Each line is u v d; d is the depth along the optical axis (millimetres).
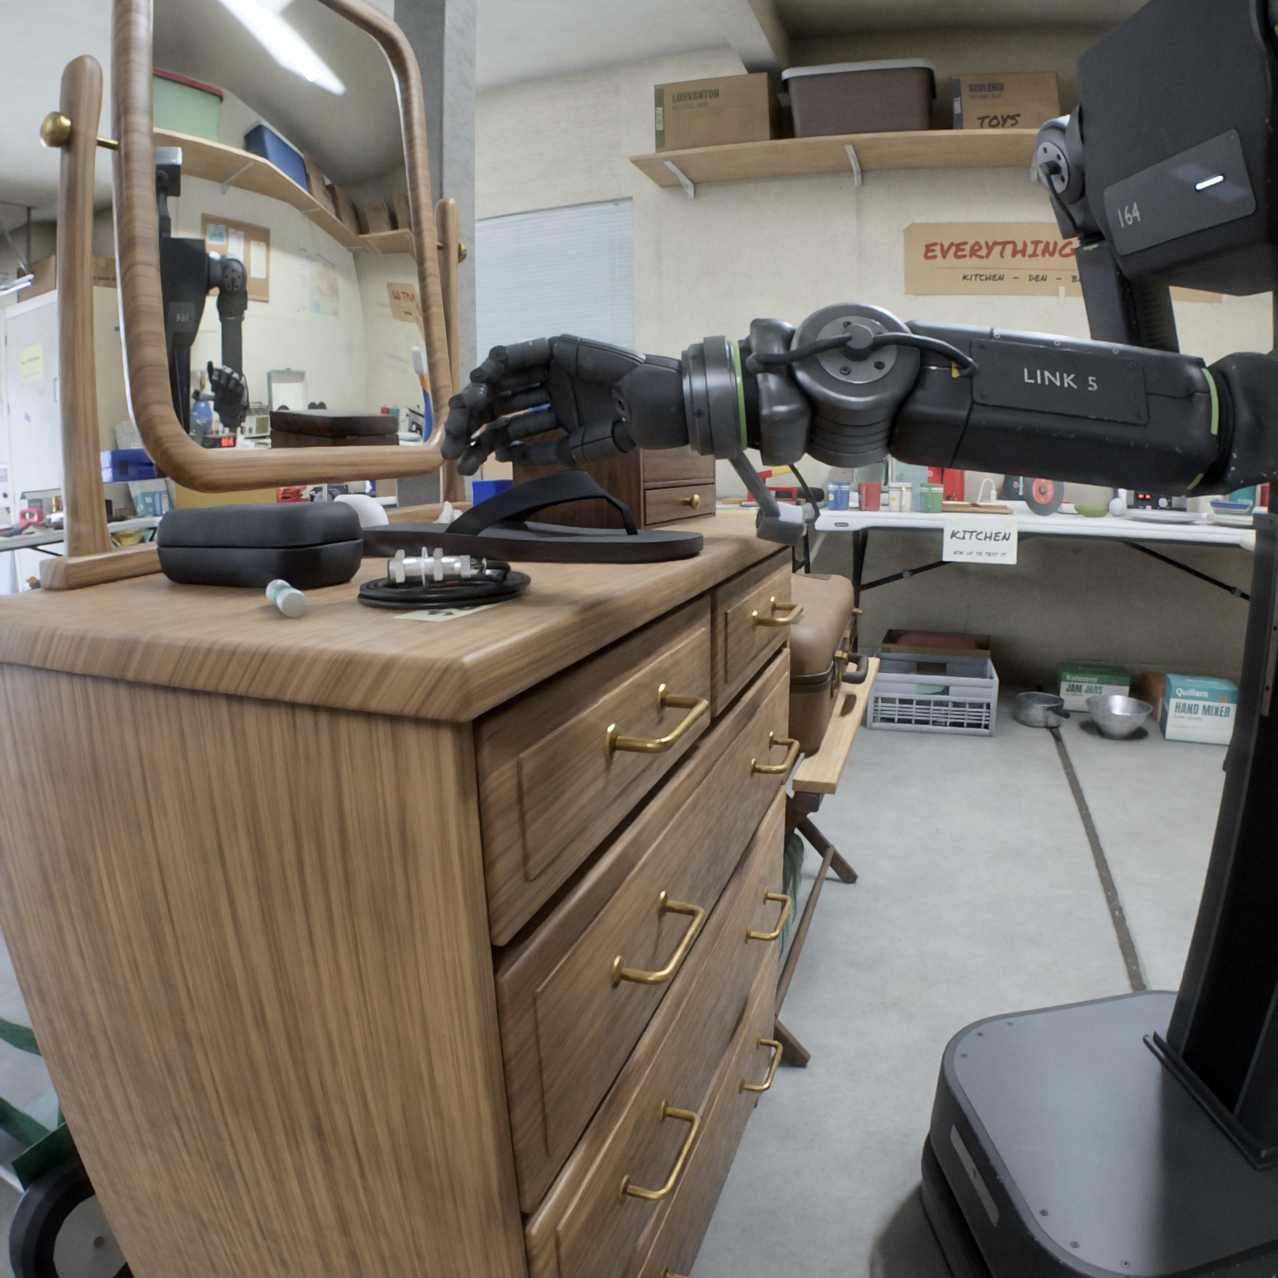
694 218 3517
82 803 446
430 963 371
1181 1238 612
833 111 2910
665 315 3655
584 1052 472
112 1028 493
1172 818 2082
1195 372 388
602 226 3707
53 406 4471
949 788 2390
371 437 846
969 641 3289
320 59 747
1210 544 2411
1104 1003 988
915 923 1685
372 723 352
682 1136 716
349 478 807
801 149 3012
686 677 620
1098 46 636
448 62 1019
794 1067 1272
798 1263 897
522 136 3689
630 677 517
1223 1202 641
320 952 395
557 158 3659
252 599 469
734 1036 906
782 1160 1075
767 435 431
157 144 570
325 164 766
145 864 434
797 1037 1347
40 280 4482
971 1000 1410
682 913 592
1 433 4821
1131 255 672
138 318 564
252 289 683
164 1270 575
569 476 632
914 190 3186
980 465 437
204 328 633
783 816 1069
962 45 2971
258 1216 486
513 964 395
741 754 810
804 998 1456
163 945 445
